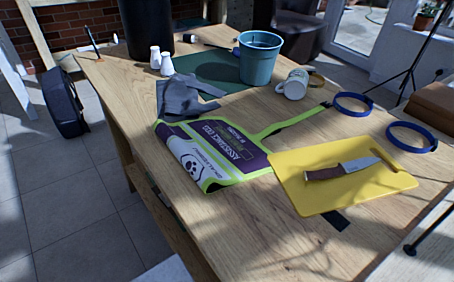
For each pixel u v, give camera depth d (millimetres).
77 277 1334
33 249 1425
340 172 695
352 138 817
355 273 525
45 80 1870
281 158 741
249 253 544
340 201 642
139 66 1098
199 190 654
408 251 543
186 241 1241
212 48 1264
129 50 1121
